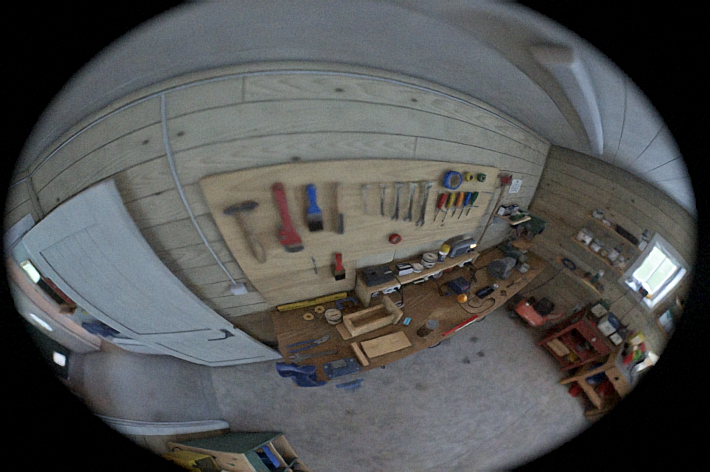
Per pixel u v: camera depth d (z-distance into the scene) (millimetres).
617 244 613
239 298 891
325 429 646
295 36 153
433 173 759
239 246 662
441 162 731
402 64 328
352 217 768
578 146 620
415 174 730
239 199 550
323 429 645
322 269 916
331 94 434
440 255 1128
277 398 929
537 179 1270
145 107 214
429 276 1128
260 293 878
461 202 966
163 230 512
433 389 1012
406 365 1307
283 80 351
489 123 683
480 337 1486
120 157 274
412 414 776
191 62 145
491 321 1657
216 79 263
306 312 1062
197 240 601
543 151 1031
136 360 770
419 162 696
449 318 989
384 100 495
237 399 824
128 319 450
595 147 345
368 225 829
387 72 398
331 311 980
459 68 278
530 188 1306
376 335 915
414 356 1395
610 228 617
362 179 666
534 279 1594
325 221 734
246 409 737
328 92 426
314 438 531
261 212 611
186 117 319
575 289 1060
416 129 615
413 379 1151
